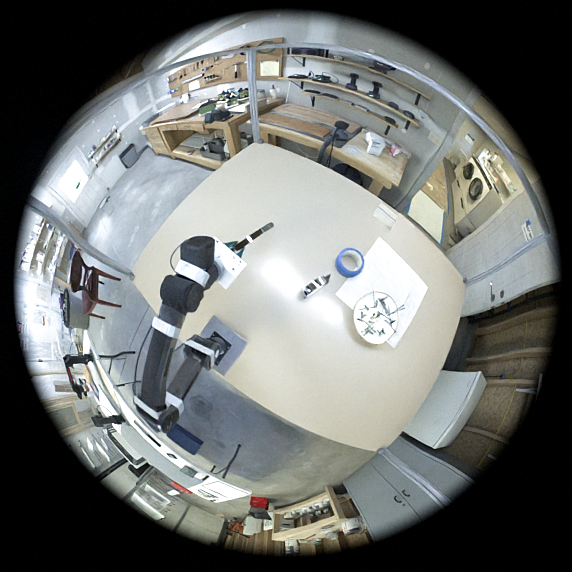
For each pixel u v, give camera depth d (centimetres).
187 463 53.6
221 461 111.9
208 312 65.8
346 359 62.9
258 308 66.7
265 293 68.1
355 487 73.0
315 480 106.0
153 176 195.2
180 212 76.3
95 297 105.5
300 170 83.1
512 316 52.6
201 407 130.1
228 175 81.9
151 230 171.0
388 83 39.1
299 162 84.7
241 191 79.1
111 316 144.7
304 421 56.6
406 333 65.2
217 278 42.9
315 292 68.6
